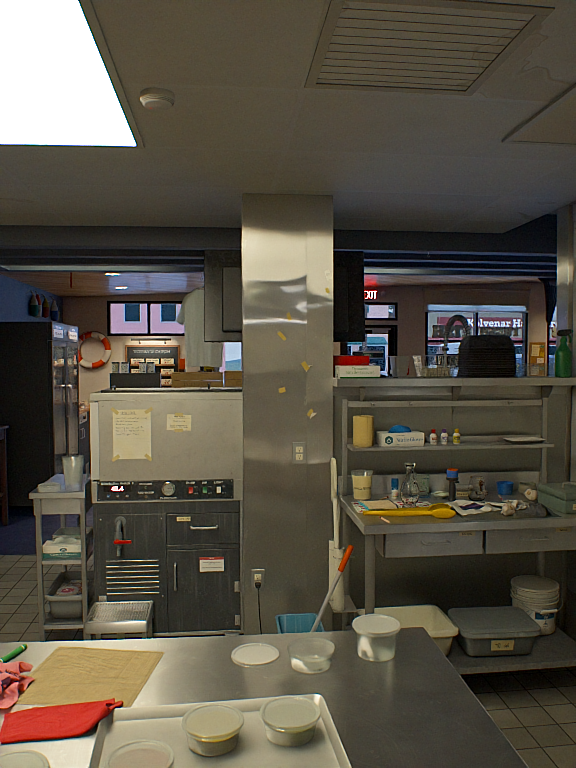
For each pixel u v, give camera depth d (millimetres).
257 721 1296
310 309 3374
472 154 2670
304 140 2506
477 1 1495
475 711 1332
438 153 2661
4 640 3658
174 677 1486
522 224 4086
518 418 3555
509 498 3286
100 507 3474
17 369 6733
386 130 2391
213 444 3519
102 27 1618
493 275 5639
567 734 2714
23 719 1283
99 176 2988
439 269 5265
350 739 1238
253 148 2602
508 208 3646
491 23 1599
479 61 1814
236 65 1847
